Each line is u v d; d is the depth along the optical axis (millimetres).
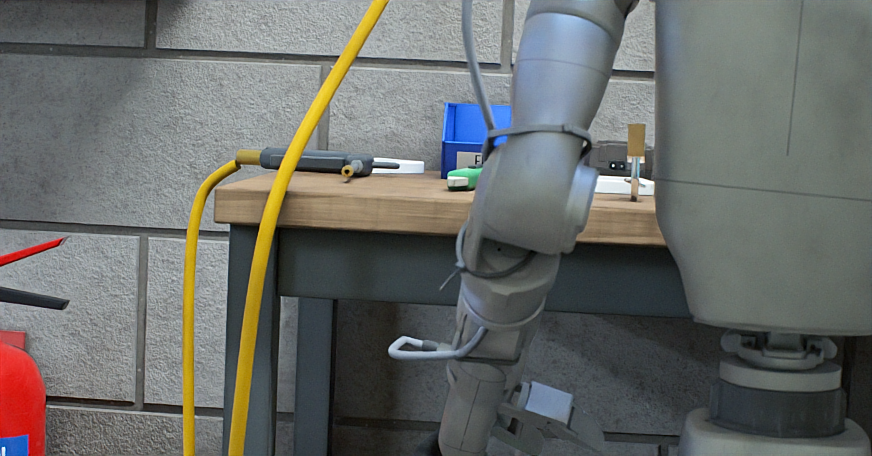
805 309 1031
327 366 1731
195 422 1808
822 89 1009
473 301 1088
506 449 1787
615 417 1775
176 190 1789
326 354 1730
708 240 1034
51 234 1802
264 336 1306
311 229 1306
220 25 1771
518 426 1325
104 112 1787
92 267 1802
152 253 1796
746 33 1013
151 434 1812
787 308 1033
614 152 1566
